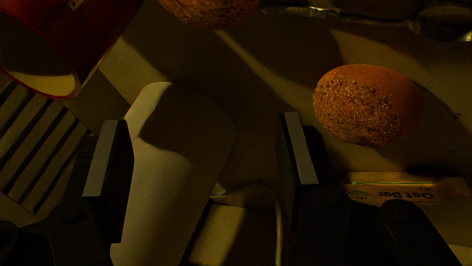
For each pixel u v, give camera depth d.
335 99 0.286
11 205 0.414
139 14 0.338
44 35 0.237
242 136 0.432
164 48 0.362
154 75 0.401
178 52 0.359
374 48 0.277
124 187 0.140
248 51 0.325
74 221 0.109
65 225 0.109
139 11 0.335
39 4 0.239
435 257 0.101
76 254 0.102
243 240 0.554
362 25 0.266
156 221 0.339
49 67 0.311
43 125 0.440
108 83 0.509
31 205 0.433
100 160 0.128
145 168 0.351
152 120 0.376
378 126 0.283
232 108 0.397
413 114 0.281
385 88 0.271
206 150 0.384
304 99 0.346
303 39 0.294
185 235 0.365
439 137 0.323
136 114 0.388
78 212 0.110
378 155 0.371
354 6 0.257
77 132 0.476
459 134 0.312
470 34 0.233
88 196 0.117
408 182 0.360
